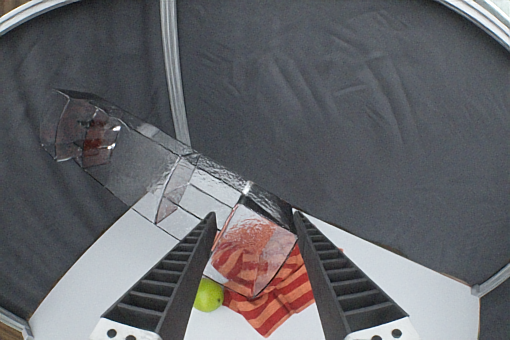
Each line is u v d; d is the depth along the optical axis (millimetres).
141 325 68
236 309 362
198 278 113
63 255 343
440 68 191
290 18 275
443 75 194
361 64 268
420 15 158
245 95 425
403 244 441
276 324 344
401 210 390
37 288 264
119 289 360
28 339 167
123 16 271
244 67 381
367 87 288
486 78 140
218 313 357
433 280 386
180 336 74
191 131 596
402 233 426
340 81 306
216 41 374
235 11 305
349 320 65
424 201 346
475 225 274
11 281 188
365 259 450
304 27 277
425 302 346
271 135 457
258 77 381
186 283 92
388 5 179
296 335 329
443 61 180
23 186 219
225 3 301
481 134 196
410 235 413
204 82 466
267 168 525
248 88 409
